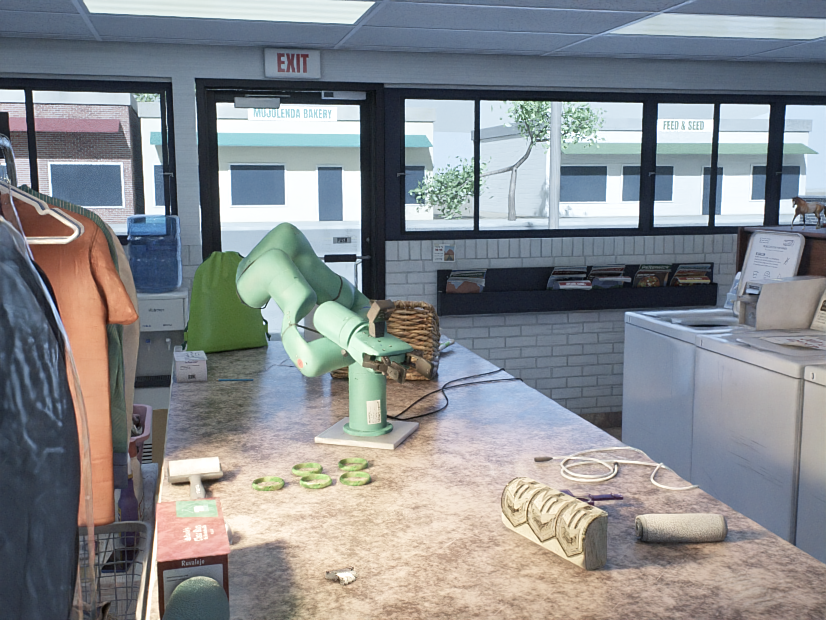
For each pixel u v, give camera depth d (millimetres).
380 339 1813
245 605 1390
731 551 1589
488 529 1688
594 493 1881
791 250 4060
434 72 5170
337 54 5029
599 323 5634
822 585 1459
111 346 2021
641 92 5514
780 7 3918
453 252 5342
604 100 5527
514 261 5445
